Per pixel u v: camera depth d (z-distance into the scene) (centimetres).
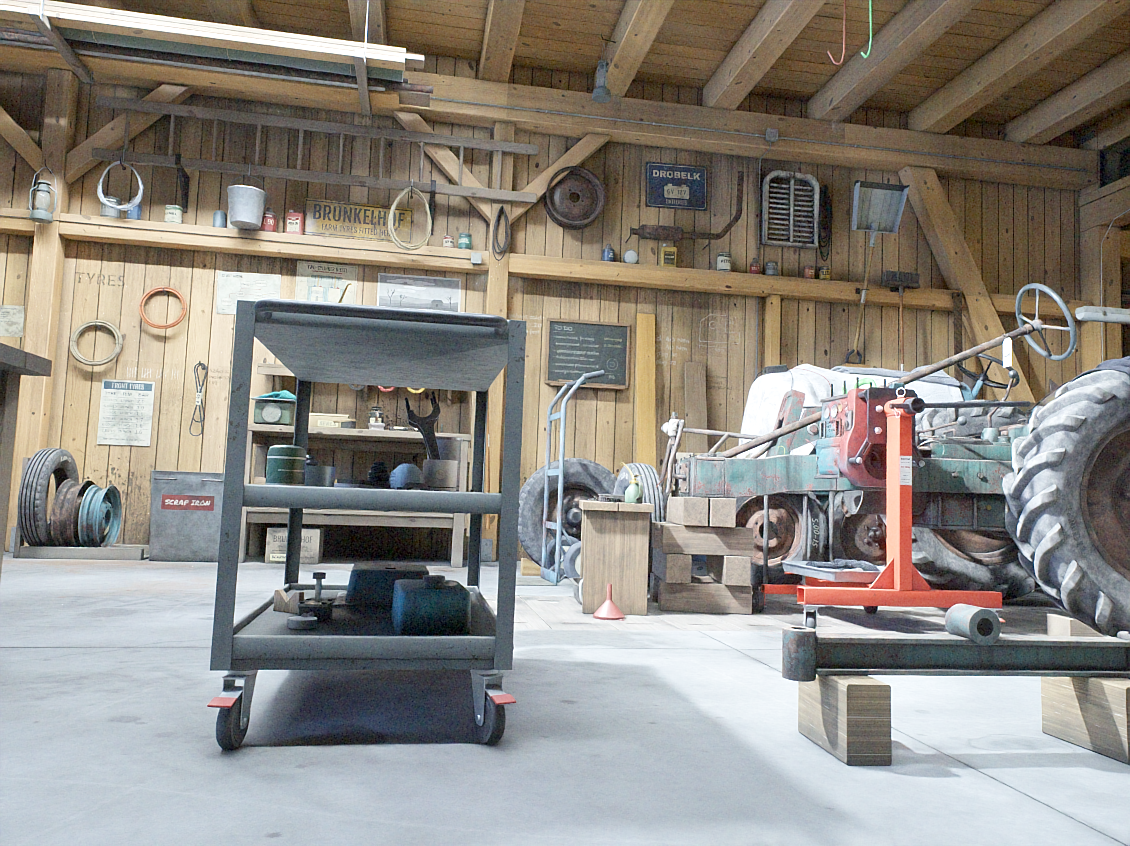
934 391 542.4
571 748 164.1
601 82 623.2
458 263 611.5
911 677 246.2
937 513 380.4
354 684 210.9
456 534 544.6
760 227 670.0
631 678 229.4
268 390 594.5
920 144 677.8
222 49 519.6
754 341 661.4
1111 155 707.8
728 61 614.5
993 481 378.2
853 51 609.1
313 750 157.4
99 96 573.1
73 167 572.9
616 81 614.4
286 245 591.3
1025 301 690.3
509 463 168.1
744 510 473.5
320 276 606.7
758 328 662.8
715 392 652.5
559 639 286.8
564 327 634.9
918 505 385.3
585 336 637.2
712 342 655.4
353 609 207.8
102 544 533.7
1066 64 619.0
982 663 177.1
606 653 264.4
